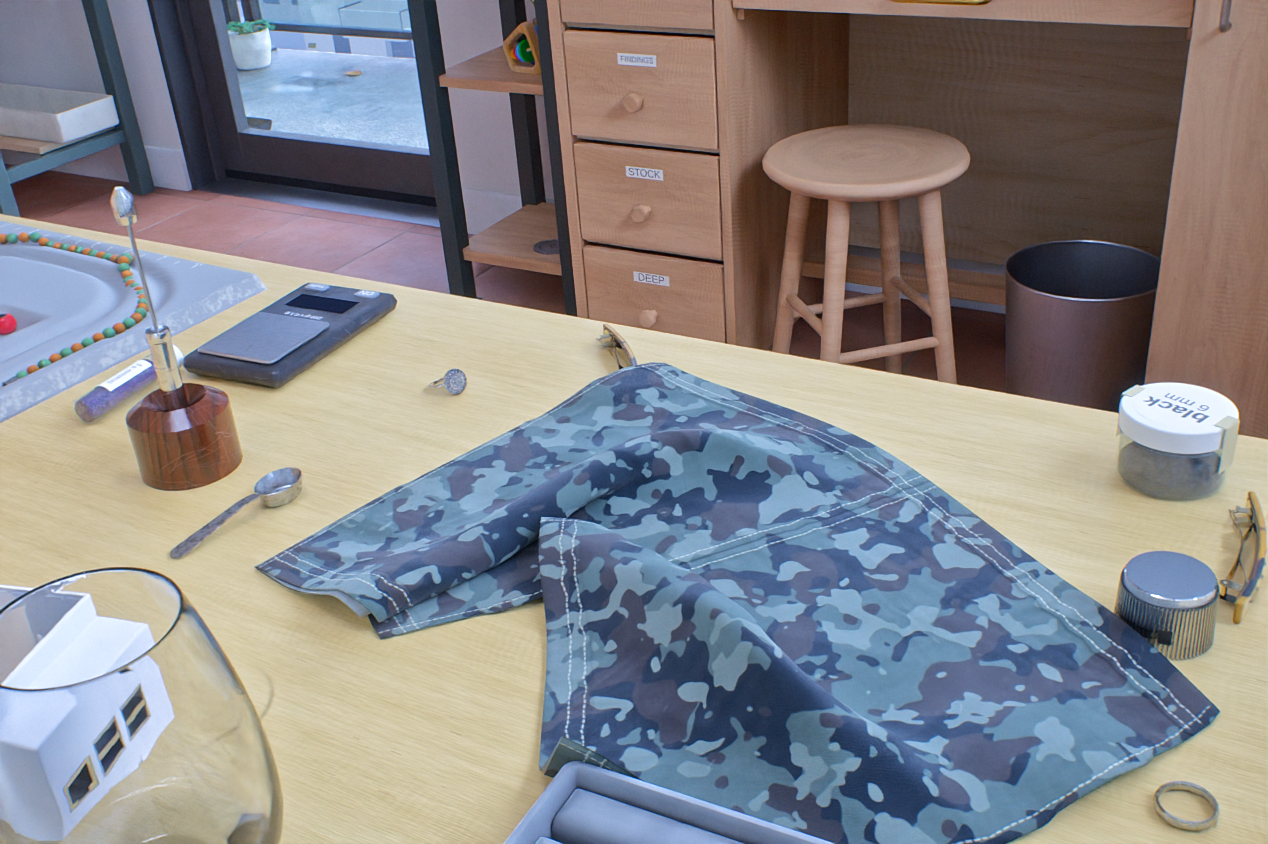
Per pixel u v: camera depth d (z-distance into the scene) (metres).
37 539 0.649
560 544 0.579
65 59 3.644
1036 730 0.472
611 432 0.697
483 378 0.770
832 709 0.464
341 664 0.547
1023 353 2.053
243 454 0.710
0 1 3.671
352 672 0.542
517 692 0.523
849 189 1.913
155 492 0.681
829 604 0.555
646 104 2.124
